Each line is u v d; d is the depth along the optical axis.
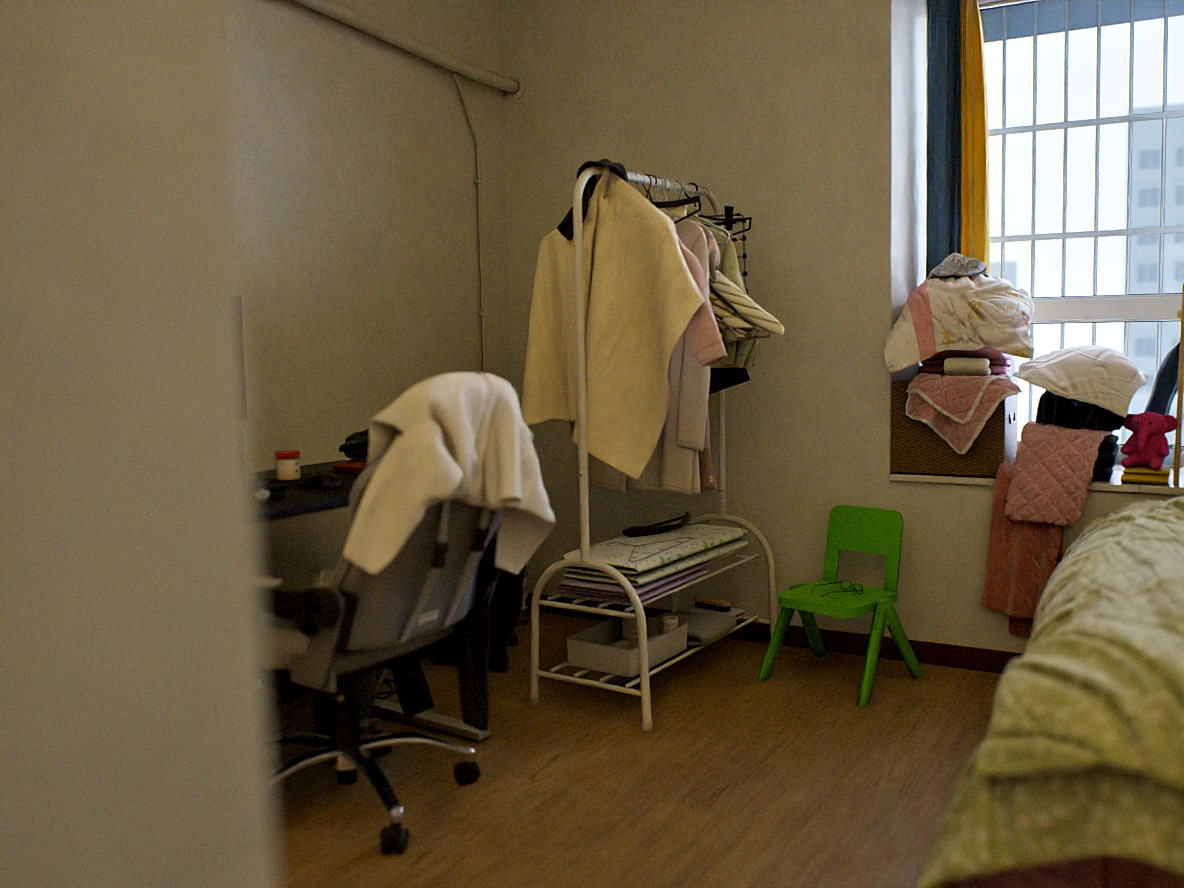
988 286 3.336
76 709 0.515
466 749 2.620
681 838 2.339
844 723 3.005
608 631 3.381
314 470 3.003
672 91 3.797
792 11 3.544
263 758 0.620
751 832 2.359
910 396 3.441
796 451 3.693
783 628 3.432
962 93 3.633
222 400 0.586
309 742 2.564
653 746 2.872
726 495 3.846
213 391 0.581
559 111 4.043
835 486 3.633
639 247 2.985
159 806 0.558
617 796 2.563
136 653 0.543
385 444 2.142
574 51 3.984
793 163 3.596
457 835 2.376
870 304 3.510
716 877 2.165
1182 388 3.160
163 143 0.547
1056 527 3.224
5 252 0.476
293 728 3.059
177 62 0.552
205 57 0.567
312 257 3.323
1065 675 1.551
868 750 2.806
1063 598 2.068
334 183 3.394
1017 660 1.669
